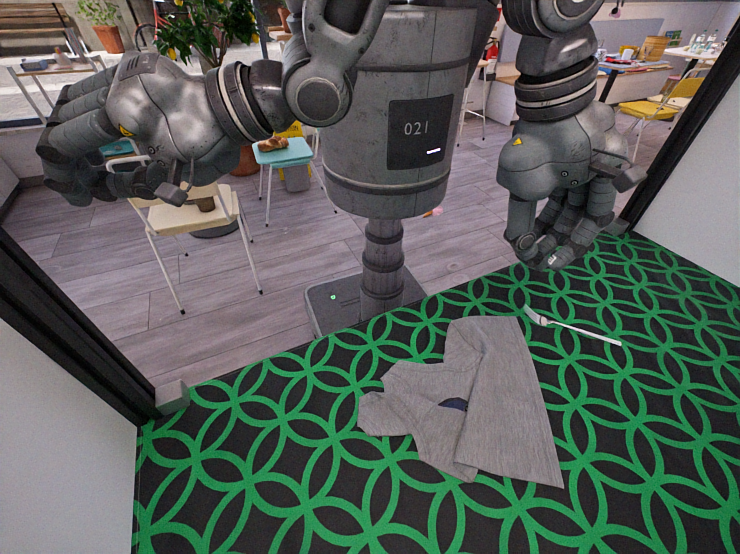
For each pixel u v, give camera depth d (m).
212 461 0.484
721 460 0.494
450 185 2.826
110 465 0.422
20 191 2.653
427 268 2.006
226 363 1.494
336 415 0.537
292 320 1.687
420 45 0.557
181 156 0.353
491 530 0.427
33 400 0.334
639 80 4.522
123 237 2.204
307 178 2.693
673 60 5.326
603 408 0.552
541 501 0.452
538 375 0.597
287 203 2.565
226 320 1.682
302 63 0.318
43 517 0.302
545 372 0.602
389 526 0.429
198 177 0.406
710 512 0.445
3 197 2.361
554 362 0.618
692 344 0.653
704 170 0.772
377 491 0.458
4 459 0.283
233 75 0.334
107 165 1.172
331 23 0.298
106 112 0.315
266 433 0.515
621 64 3.186
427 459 0.488
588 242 0.474
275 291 1.842
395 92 0.602
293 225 2.337
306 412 0.540
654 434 0.521
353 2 0.286
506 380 0.586
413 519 0.435
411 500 0.451
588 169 0.375
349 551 0.410
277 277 1.929
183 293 1.821
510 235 0.484
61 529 0.317
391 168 0.703
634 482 0.470
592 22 4.104
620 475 0.477
